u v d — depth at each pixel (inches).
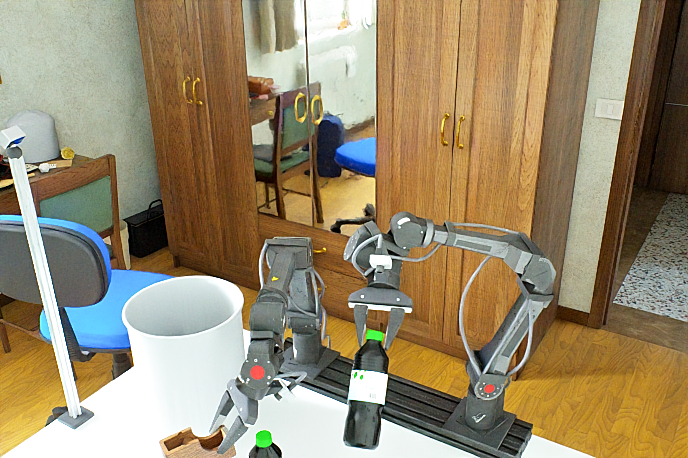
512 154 96.85
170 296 62.47
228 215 133.80
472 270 107.67
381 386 45.93
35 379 114.70
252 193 127.87
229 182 130.21
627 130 109.69
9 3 124.61
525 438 57.80
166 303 62.51
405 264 114.48
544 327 122.26
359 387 45.70
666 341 121.76
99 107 146.37
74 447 59.89
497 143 97.39
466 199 103.65
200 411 57.09
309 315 64.35
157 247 157.76
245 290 140.81
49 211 102.34
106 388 67.33
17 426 104.12
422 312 116.40
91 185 107.68
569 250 123.19
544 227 105.99
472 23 92.83
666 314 129.87
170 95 130.17
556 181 106.14
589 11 100.70
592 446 98.22
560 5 87.46
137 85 153.84
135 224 150.99
